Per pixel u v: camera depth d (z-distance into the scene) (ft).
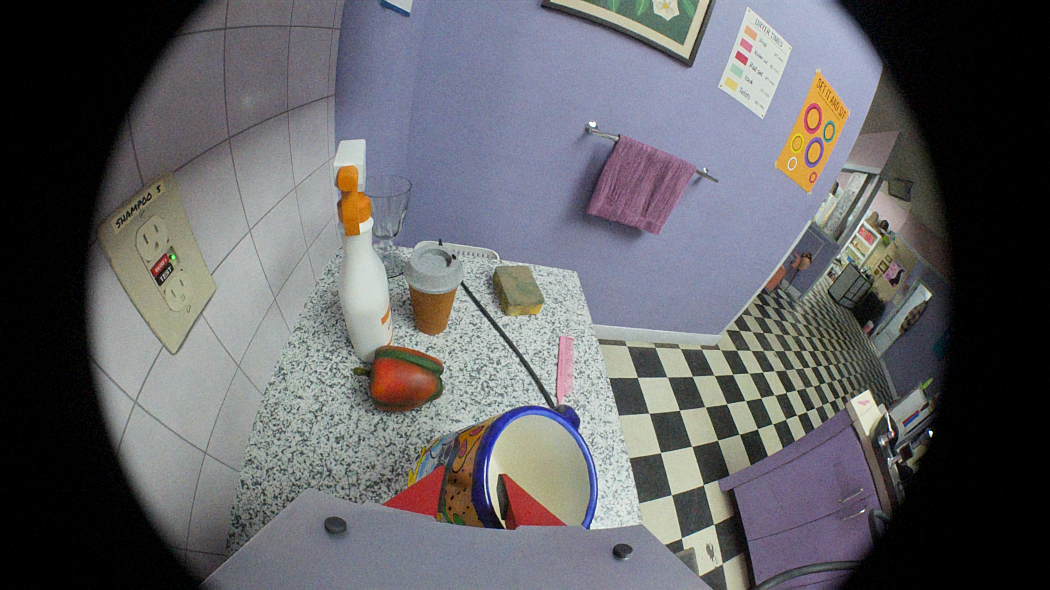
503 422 0.476
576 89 2.702
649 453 4.140
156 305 0.352
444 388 1.203
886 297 11.576
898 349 8.664
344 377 1.099
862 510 1.189
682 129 3.000
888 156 5.065
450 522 0.424
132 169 0.209
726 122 2.870
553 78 2.609
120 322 0.234
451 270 1.139
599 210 3.523
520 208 3.748
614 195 3.355
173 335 0.415
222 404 0.627
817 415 5.466
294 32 0.583
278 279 1.012
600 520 0.913
